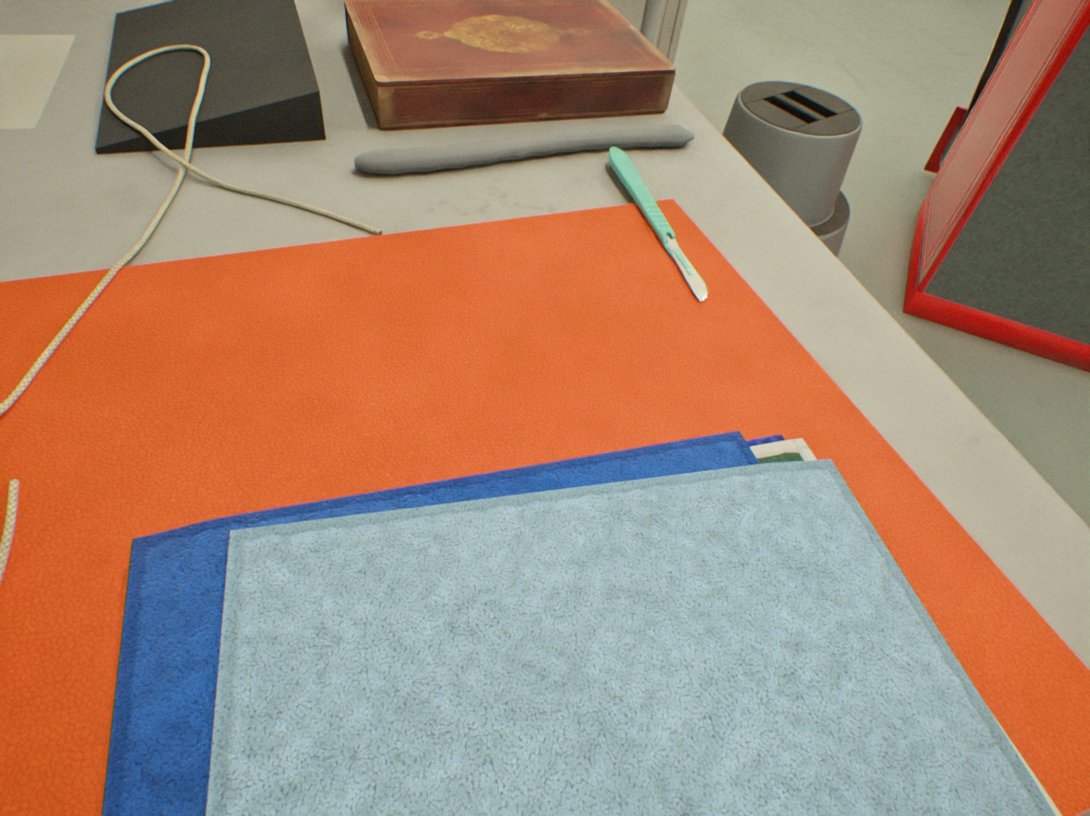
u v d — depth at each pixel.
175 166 0.429
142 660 0.222
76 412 0.289
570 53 0.520
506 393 0.320
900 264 1.840
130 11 0.564
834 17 3.165
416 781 0.201
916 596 0.261
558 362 0.337
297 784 0.198
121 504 0.262
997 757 0.223
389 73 0.468
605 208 0.435
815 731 0.221
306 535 0.251
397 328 0.343
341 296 0.355
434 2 0.565
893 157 2.262
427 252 0.387
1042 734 0.236
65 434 0.281
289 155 0.450
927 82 2.734
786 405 0.332
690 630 0.241
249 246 0.382
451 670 0.224
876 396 0.348
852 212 2.000
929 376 0.362
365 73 0.512
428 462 0.289
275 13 0.530
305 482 0.277
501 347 0.340
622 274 0.390
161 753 0.203
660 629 0.240
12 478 0.265
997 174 1.427
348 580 0.241
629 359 0.343
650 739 0.215
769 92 1.520
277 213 0.405
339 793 0.197
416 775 0.202
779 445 0.308
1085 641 0.266
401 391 0.315
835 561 0.266
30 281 0.340
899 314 1.690
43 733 0.208
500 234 0.405
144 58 0.500
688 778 0.209
